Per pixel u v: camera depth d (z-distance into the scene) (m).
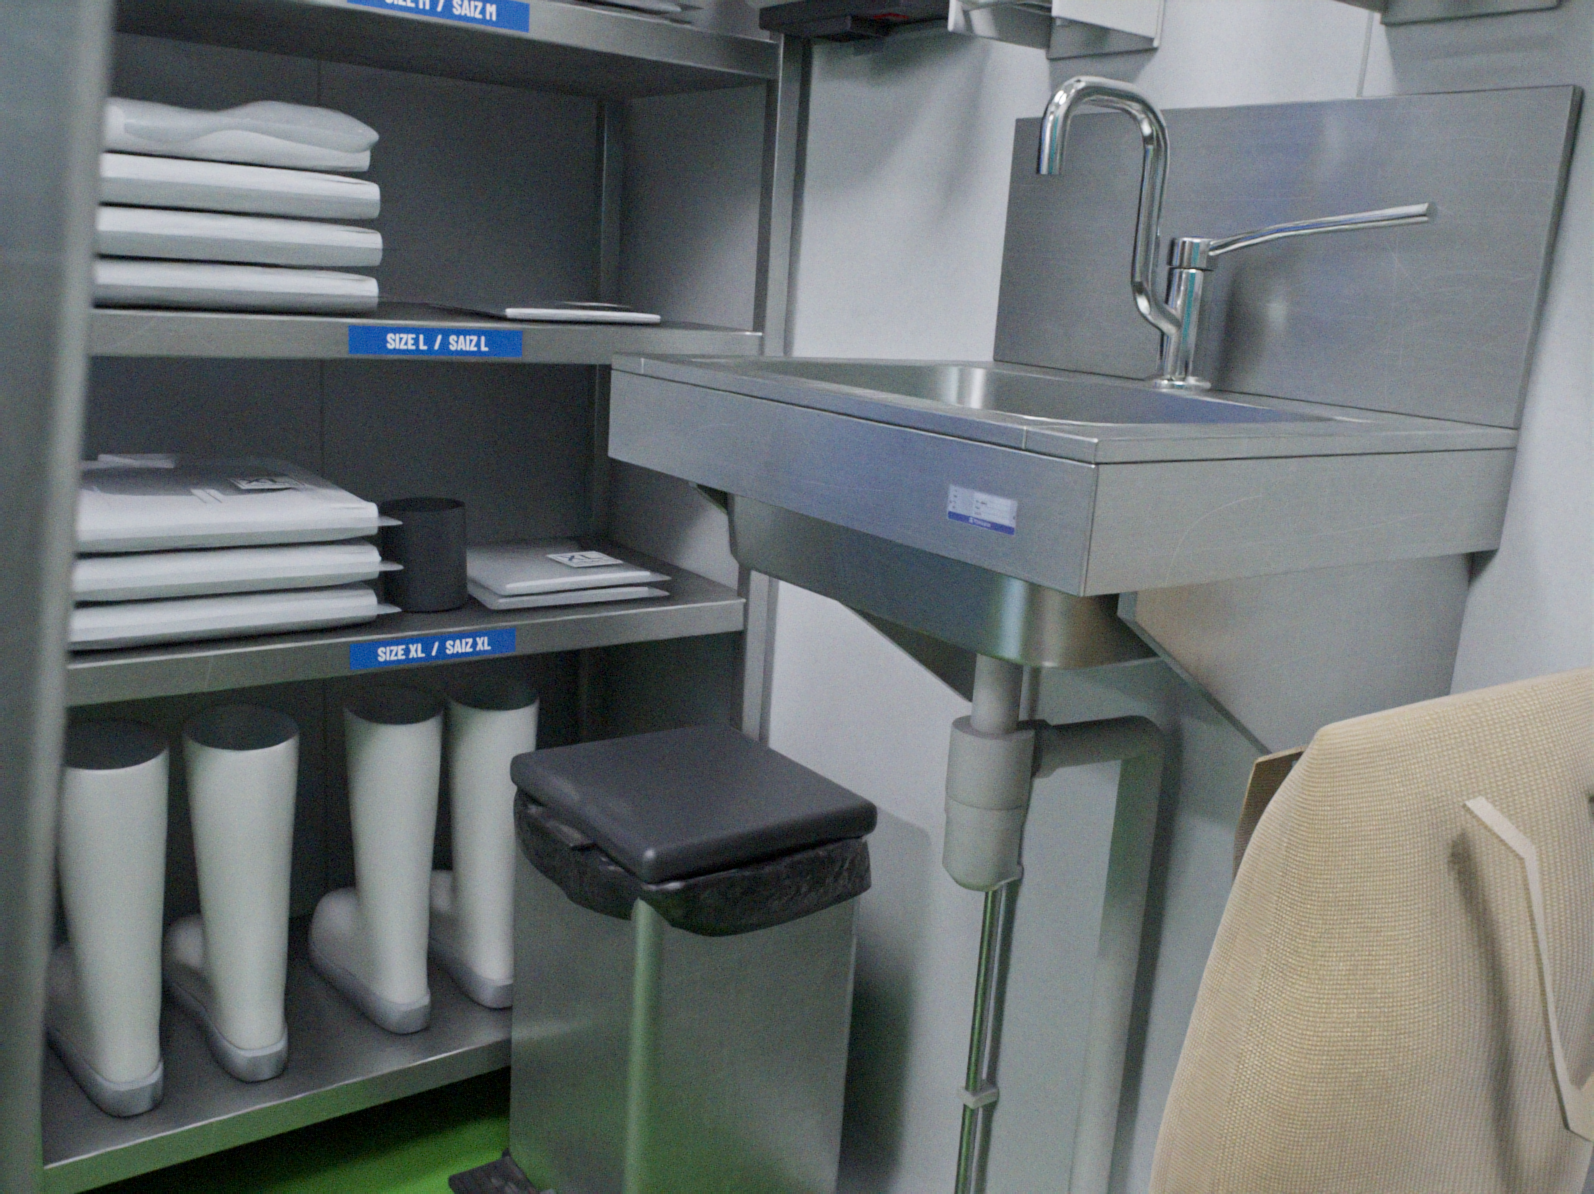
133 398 1.513
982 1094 1.294
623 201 1.733
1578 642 0.855
